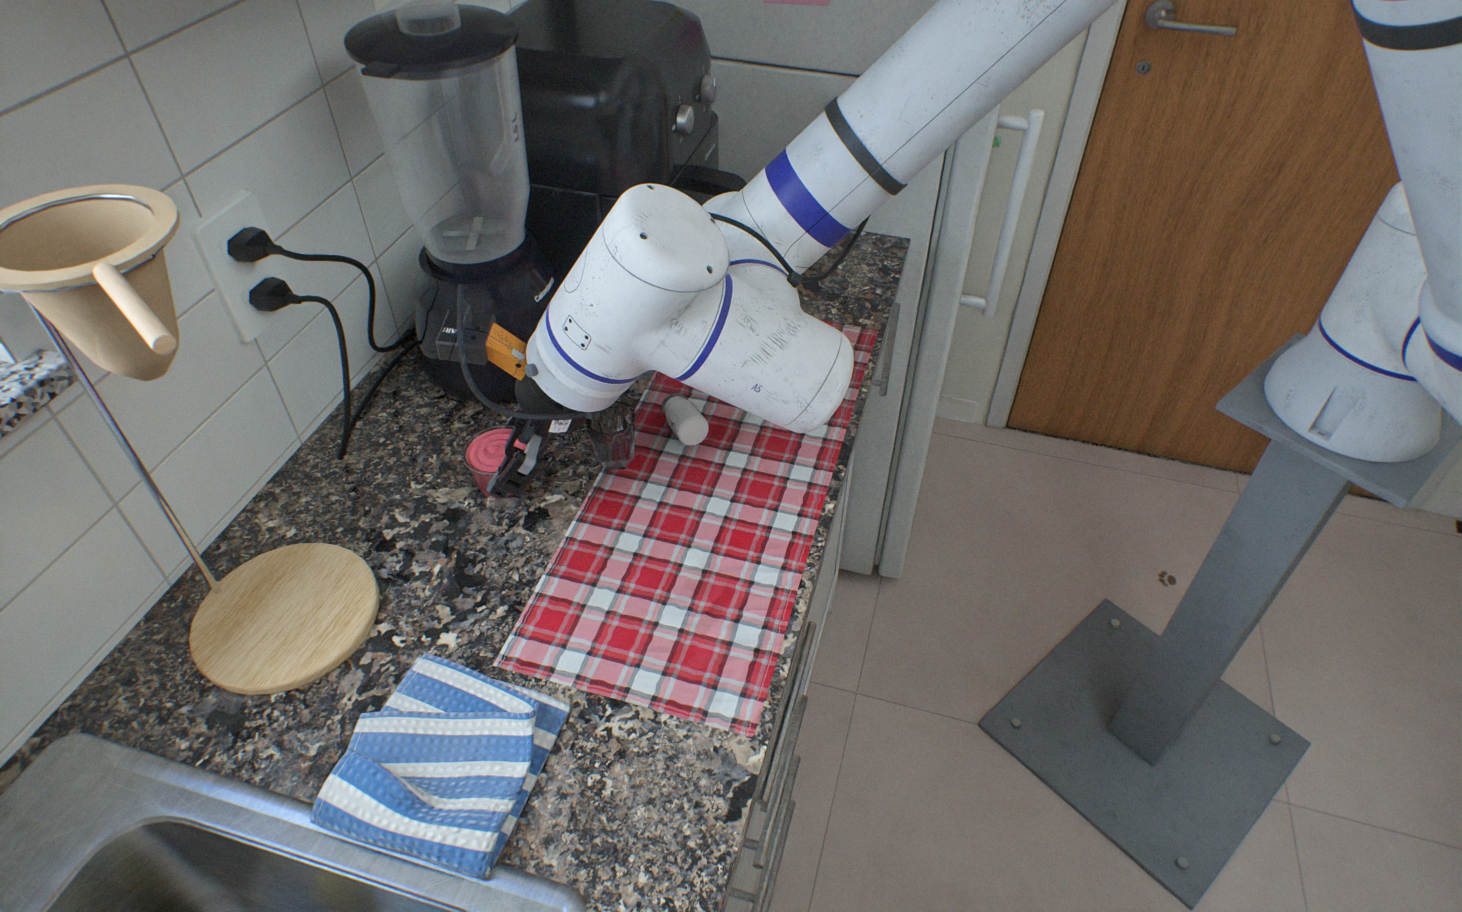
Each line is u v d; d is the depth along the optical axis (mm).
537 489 939
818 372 767
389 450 978
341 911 712
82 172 682
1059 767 1660
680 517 912
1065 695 1768
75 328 555
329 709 755
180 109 753
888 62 764
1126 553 2045
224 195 814
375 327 1070
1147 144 1778
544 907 642
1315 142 1692
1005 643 1868
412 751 714
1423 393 1031
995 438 2314
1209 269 1910
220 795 697
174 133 752
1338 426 1074
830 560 1568
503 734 724
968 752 1693
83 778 707
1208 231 1857
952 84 741
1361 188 1723
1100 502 2157
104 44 680
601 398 785
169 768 712
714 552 881
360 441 987
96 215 585
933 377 1550
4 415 633
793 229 822
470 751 717
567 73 968
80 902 666
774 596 844
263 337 896
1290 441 1107
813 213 812
